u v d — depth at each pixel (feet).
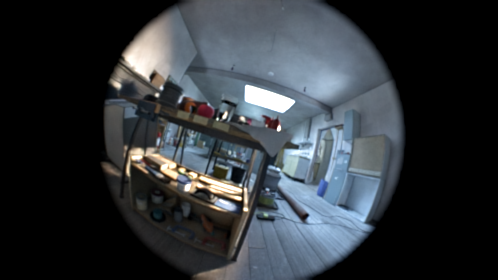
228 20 3.985
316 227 2.856
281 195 6.002
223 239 1.726
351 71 4.539
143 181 1.693
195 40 5.719
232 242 1.323
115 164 1.982
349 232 2.091
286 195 5.688
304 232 2.578
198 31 4.823
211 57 7.811
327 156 13.820
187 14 3.192
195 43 6.057
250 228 2.598
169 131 10.332
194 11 3.073
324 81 6.898
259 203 4.390
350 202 4.603
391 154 2.730
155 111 1.189
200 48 6.674
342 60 4.226
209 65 9.062
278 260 1.386
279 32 4.317
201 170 6.792
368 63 3.097
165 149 7.938
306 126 14.854
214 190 1.850
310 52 4.951
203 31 4.861
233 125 1.316
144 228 1.001
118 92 2.236
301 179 12.048
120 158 1.951
